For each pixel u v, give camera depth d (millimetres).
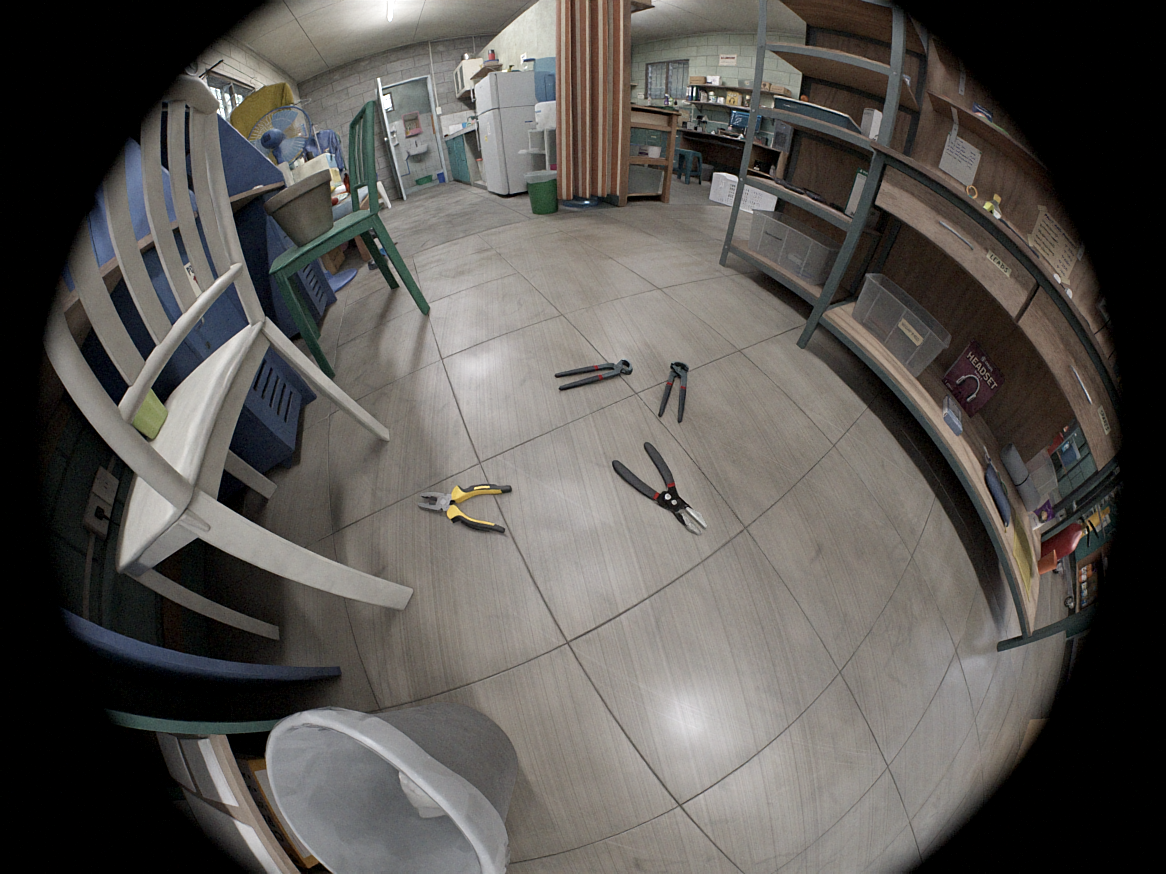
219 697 218
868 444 643
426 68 1635
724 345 851
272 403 561
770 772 261
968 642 246
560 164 1328
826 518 540
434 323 948
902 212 316
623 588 497
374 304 1089
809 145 658
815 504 561
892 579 433
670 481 596
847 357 857
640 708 377
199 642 265
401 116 2695
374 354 879
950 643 278
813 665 374
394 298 1096
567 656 433
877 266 731
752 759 288
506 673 414
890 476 582
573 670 420
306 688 336
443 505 570
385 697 364
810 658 384
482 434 683
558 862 177
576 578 509
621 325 897
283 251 697
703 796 257
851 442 649
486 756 241
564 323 908
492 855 83
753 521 554
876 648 355
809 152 685
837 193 716
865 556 478
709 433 672
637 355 818
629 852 190
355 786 161
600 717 371
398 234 1750
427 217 1953
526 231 1446
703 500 584
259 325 285
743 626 442
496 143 1607
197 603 199
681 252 1260
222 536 169
